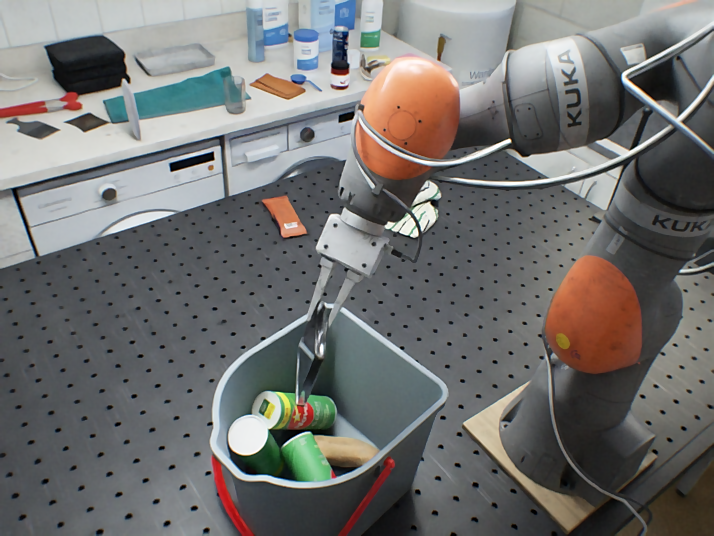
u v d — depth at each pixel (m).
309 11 2.407
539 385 1.130
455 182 0.808
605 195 2.048
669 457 1.242
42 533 1.066
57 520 1.084
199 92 2.016
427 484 1.171
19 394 1.286
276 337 1.086
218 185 2.042
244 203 1.859
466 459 1.217
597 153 2.025
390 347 1.081
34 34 2.029
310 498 0.906
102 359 1.369
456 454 1.225
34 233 1.771
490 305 1.563
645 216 0.837
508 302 1.575
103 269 1.599
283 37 2.342
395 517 1.118
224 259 1.653
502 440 1.227
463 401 1.326
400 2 2.594
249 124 1.919
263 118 1.936
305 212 1.838
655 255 0.853
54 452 1.187
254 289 1.568
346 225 0.825
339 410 1.271
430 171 0.793
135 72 2.129
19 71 2.054
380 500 1.057
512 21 2.755
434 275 1.643
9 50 2.003
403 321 1.504
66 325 1.442
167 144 1.797
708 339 1.506
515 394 1.329
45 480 1.147
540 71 0.718
